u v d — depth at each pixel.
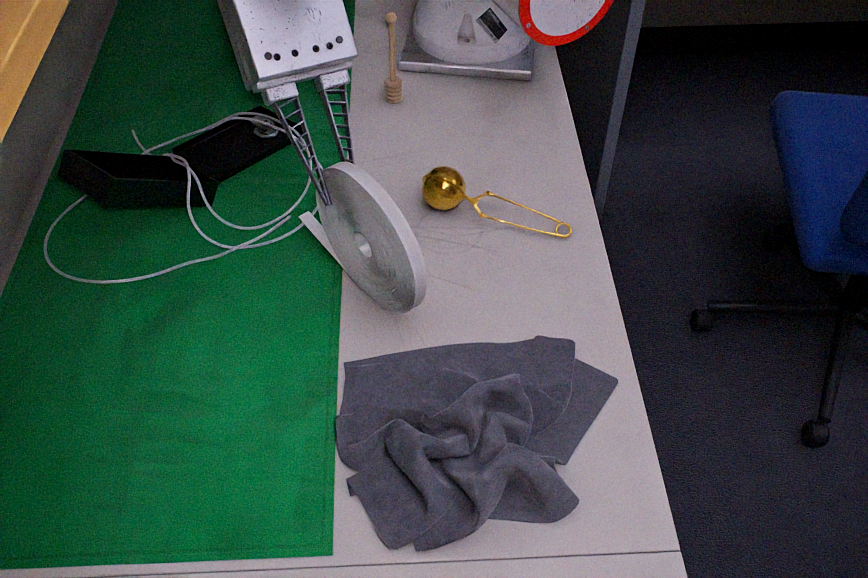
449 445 0.603
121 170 0.800
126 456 0.642
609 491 0.621
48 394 0.681
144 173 0.826
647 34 2.536
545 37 0.814
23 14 0.225
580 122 2.175
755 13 2.497
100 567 0.584
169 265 0.777
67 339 0.719
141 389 0.684
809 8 2.493
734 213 2.114
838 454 1.651
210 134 0.880
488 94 0.955
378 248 0.675
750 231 2.071
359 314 0.737
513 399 0.630
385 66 0.994
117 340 0.718
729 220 2.097
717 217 2.105
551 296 0.750
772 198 2.151
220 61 1.001
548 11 0.793
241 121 0.910
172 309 0.741
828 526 1.550
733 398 1.741
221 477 0.629
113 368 0.698
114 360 0.704
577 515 0.608
